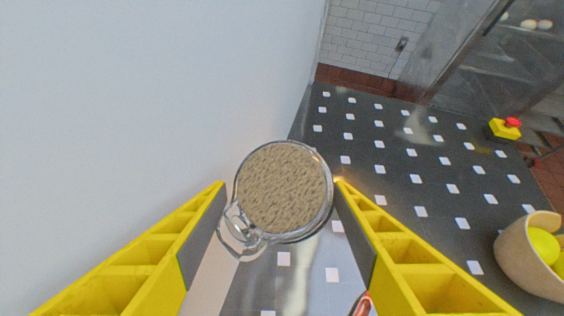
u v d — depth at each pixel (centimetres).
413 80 163.0
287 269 40.3
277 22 23.1
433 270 5.5
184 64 10.3
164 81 9.3
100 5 6.1
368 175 56.4
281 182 10.9
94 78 6.5
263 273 39.5
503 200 54.9
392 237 6.7
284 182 10.9
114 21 6.6
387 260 5.8
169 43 9.0
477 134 71.6
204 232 8.2
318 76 228.2
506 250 41.3
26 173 5.5
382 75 208.2
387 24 174.0
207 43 11.7
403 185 55.2
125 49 7.2
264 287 38.1
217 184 10.7
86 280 5.2
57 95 5.7
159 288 5.3
